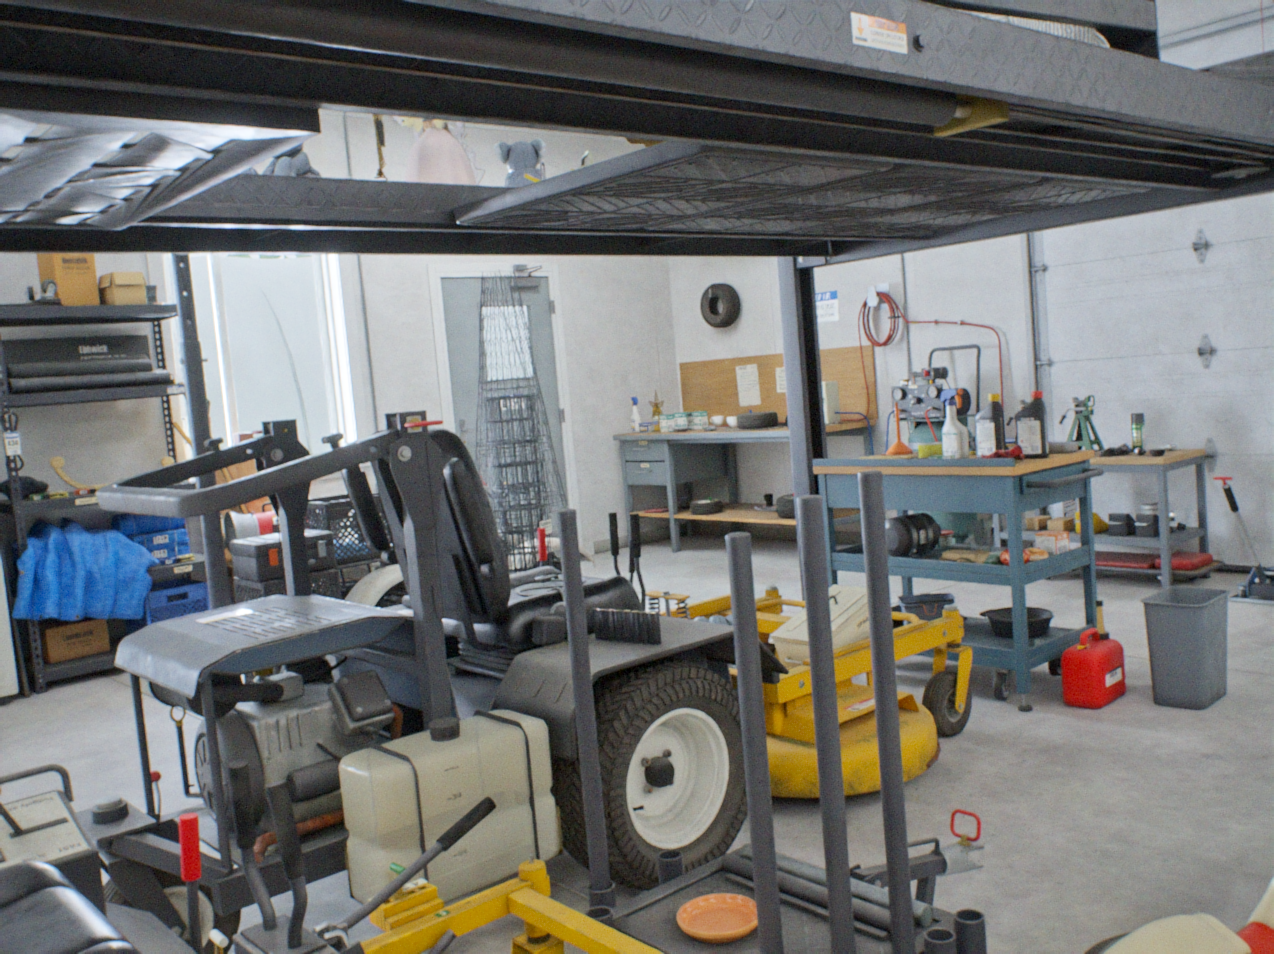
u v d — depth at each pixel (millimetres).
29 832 1620
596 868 2274
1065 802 3170
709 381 8688
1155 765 3385
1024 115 2246
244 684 2530
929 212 3400
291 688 2653
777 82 1825
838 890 1795
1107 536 5828
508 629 2926
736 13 1471
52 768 1717
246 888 2410
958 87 1810
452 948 2634
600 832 2271
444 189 2894
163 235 2909
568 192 2511
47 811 1670
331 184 2696
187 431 6588
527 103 1837
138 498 2471
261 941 1500
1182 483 6074
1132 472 5650
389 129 7343
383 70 1608
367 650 2805
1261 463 5767
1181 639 3838
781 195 2850
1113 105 2112
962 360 7049
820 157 2383
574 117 1899
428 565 2573
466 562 2860
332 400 7258
